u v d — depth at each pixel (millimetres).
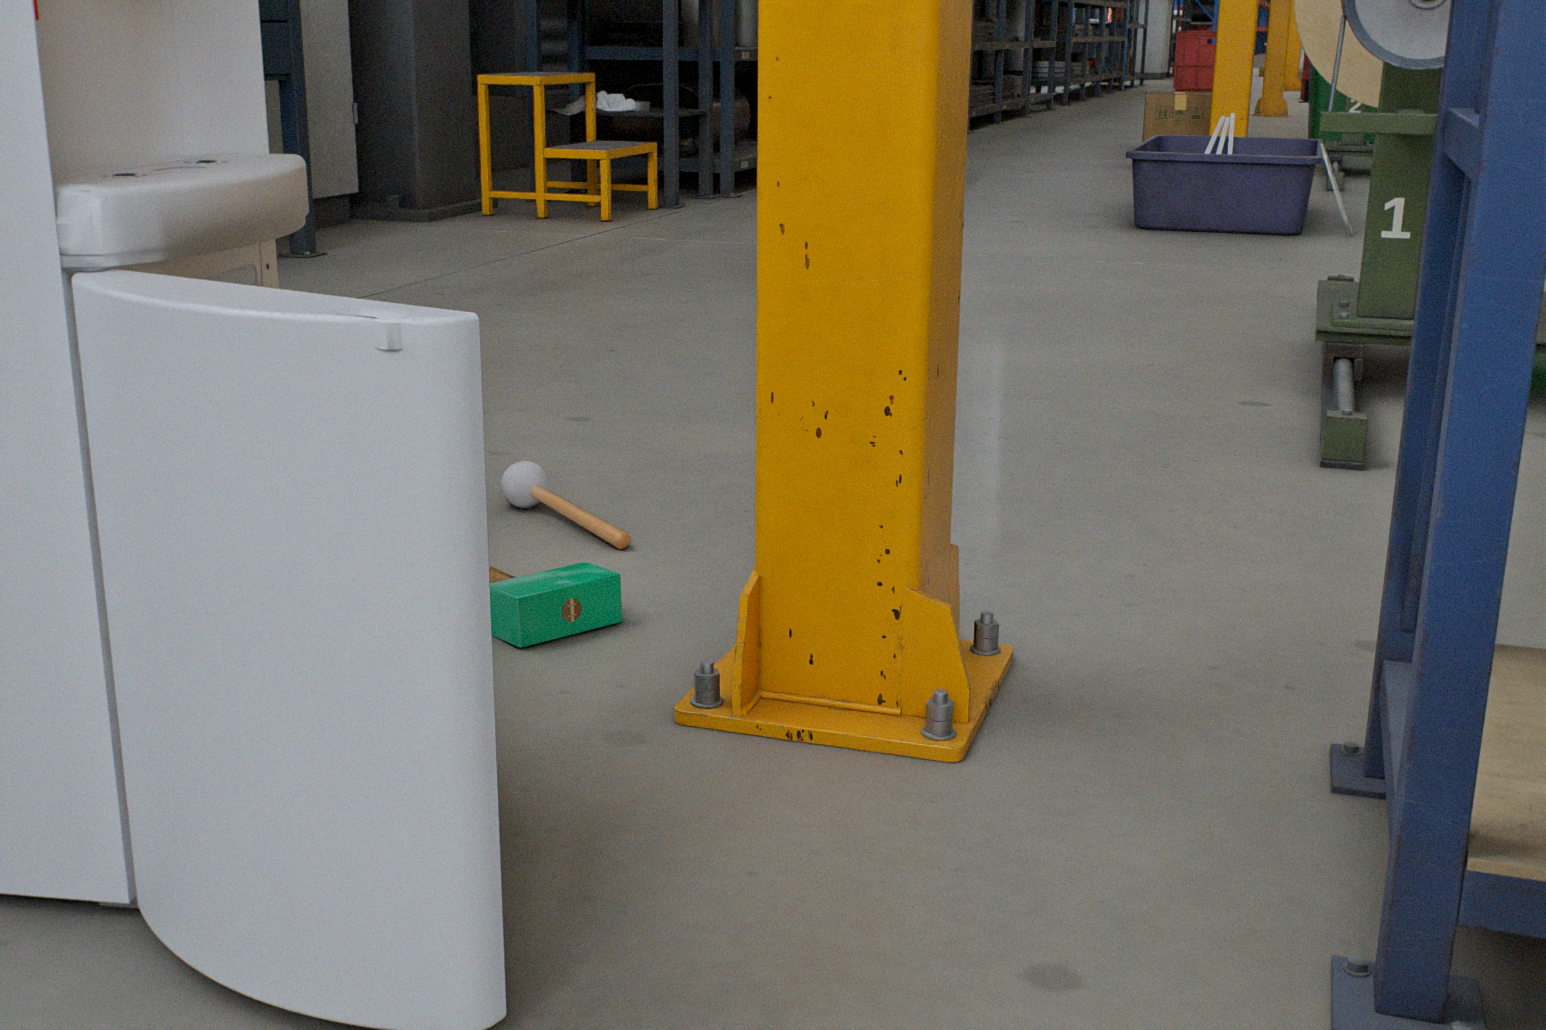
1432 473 1250
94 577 1078
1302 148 5833
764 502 1451
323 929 987
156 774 1039
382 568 914
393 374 883
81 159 1153
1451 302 1182
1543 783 1095
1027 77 11877
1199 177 5096
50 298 1029
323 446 901
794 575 1460
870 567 1436
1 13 984
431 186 5296
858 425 1406
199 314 908
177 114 1260
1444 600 960
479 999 990
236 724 973
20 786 1128
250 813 986
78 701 1104
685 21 6091
